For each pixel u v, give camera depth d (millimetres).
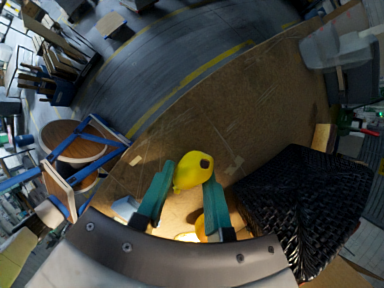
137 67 782
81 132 483
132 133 964
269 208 75
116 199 146
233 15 599
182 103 113
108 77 765
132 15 528
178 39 723
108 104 851
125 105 880
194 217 171
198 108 116
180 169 91
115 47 661
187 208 160
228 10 569
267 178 115
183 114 117
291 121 133
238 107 119
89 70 683
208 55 802
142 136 120
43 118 682
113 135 803
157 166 132
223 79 108
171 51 765
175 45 746
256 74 107
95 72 714
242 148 136
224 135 128
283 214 59
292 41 80
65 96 610
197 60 815
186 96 111
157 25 635
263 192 100
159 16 587
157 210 51
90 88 760
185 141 126
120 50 685
